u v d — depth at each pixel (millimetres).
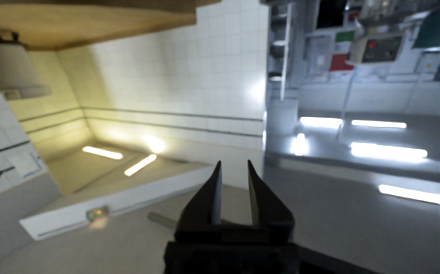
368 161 3375
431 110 5362
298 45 3825
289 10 1807
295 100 4337
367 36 1364
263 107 2150
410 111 5580
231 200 2687
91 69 3238
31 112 3266
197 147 2947
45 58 3347
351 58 1630
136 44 2557
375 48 1359
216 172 159
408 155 3465
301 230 2142
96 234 2299
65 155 3839
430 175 2569
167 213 2541
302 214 2357
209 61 2192
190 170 2862
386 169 2771
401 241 1934
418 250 1836
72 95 3811
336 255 1848
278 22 2386
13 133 1996
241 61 2026
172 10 1852
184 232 106
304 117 6048
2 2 1331
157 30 2309
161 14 1879
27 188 2165
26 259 2052
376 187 2721
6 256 2074
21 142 2063
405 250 1845
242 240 99
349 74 5148
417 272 1657
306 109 6877
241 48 1964
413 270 1675
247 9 1779
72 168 3298
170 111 2844
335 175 3000
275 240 114
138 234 2254
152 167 3181
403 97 5507
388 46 1324
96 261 1972
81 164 3416
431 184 2466
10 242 2090
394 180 2644
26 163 2123
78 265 1945
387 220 2183
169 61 2442
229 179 2950
